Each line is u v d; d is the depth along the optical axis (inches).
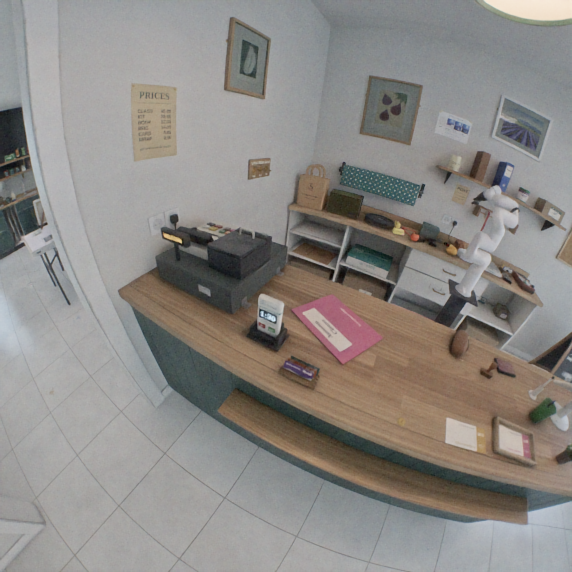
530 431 16.65
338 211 74.06
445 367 26.57
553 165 36.76
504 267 57.87
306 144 71.58
